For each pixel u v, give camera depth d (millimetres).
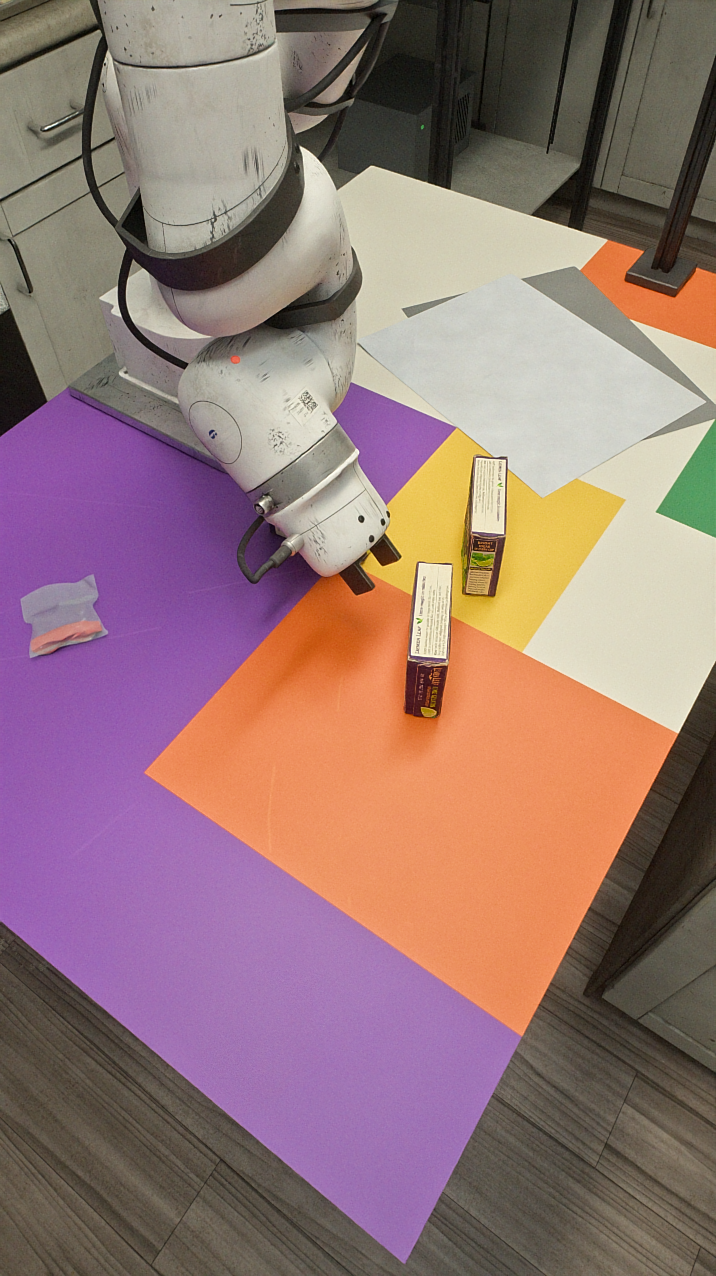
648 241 2563
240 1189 1148
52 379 1632
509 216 990
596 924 1352
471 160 2406
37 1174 1161
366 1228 417
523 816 544
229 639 631
